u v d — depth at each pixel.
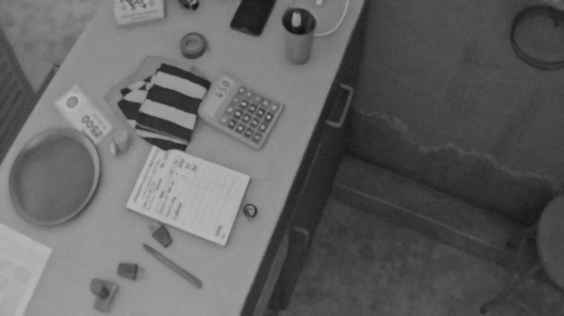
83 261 1.039
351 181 2.133
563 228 1.561
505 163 1.826
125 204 1.092
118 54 1.253
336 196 2.105
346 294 1.942
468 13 1.420
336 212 2.077
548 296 1.930
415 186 2.126
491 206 2.052
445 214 2.076
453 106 1.724
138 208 1.077
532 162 1.762
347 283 1.959
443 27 1.495
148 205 1.080
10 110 1.798
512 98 1.585
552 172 1.754
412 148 1.981
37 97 1.920
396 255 2.005
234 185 1.101
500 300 1.928
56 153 1.138
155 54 1.253
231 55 1.252
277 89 1.213
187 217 1.071
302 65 1.242
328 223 2.058
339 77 1.325
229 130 1.154
